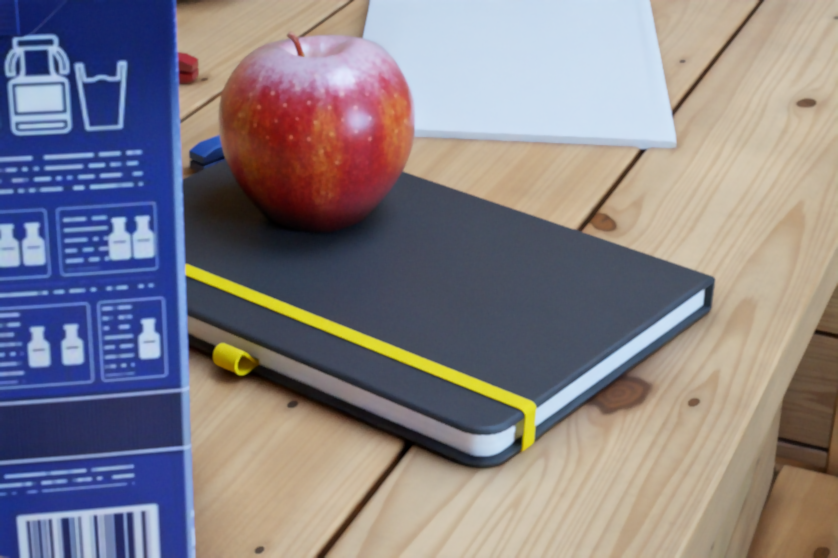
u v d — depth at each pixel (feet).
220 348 2.101
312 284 2.212
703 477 1.955
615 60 3.015
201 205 2.399
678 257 2.413
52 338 1.592
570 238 2.342
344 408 2.043
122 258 1.571
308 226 2.316
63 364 1.605
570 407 2.057
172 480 1.682
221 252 2.281
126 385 1.627
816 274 2.382
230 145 2.272
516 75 2.944
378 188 2.294
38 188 1.527
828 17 3.267
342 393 2.053
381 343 2.085
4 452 1.635
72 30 1.472
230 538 1.835
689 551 1.864
